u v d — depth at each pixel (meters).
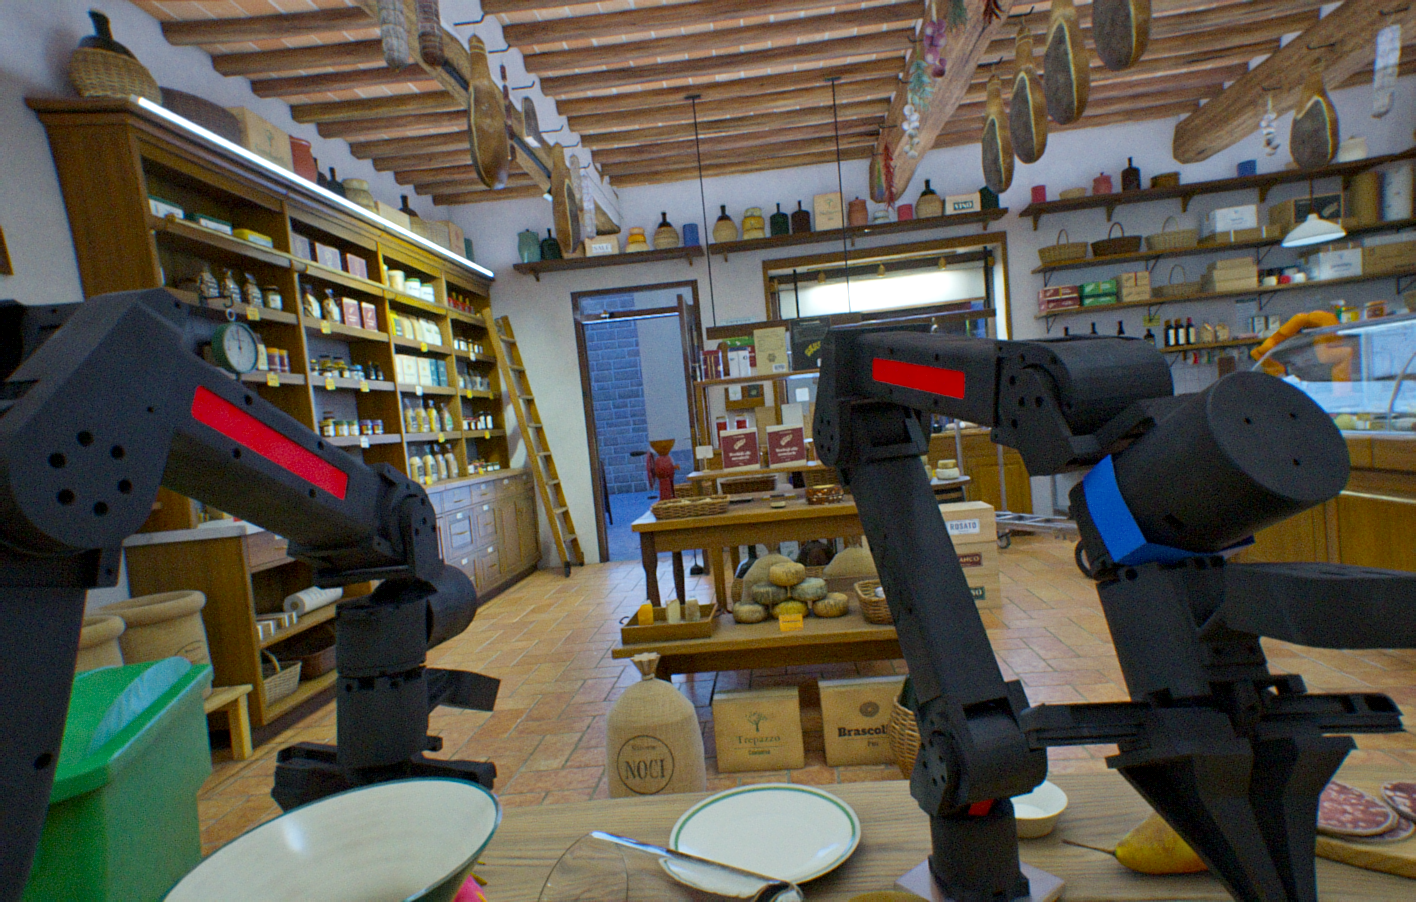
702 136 5.633
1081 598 4.264
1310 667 3.039
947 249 6.484
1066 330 6.389
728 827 0.715
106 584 0.326
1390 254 6.029
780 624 2.552
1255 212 6.070
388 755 0.537
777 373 4.183
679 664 2.680
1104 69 5.157
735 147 5.913
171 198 3.627
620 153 5.693
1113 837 0.658
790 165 6.237
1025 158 3.673
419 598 0.565
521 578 6.398
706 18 3.892
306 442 0.458
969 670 0.568
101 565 0.325
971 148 6.423
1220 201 6.333
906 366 0.558
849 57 4.636
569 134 5.111
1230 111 5.561
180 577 3.200
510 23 3.916
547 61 4.230
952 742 0.547
